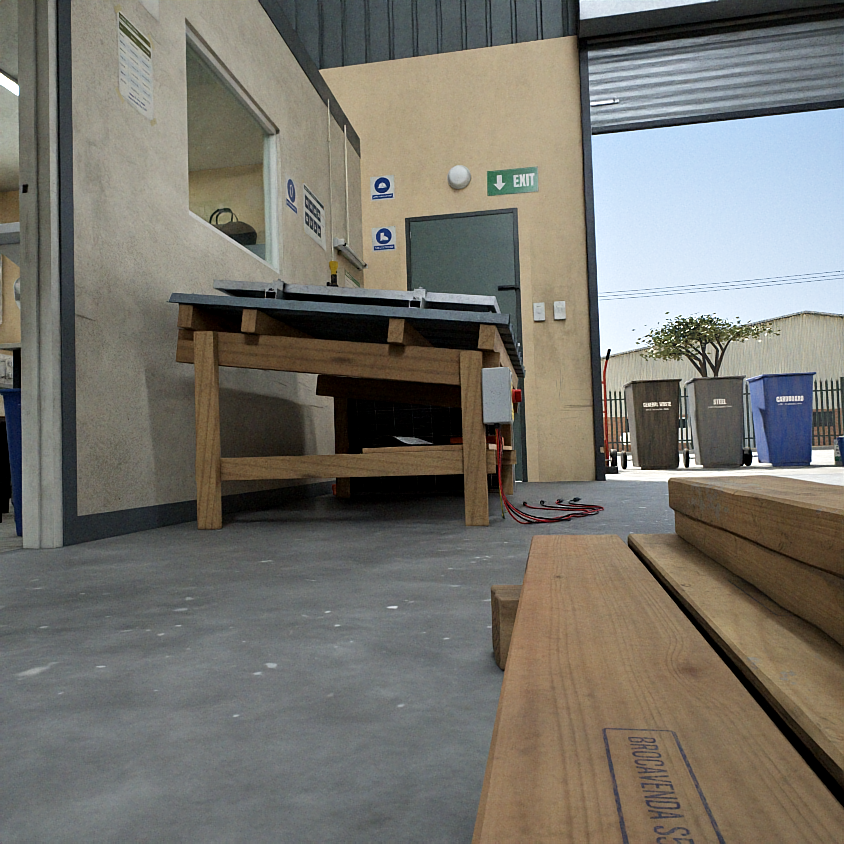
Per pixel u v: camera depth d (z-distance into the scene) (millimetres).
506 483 3704
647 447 7032
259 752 543
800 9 4869
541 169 5212
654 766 246
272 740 565
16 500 2289
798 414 6789
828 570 390
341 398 3881
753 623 440
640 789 230
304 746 552
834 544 380
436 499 3502
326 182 4571
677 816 211
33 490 1945
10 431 2287
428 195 5360
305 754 537
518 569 1347
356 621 964
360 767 511
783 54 4856
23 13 2015
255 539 1997
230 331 2639
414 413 3913
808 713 291
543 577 621
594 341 5009
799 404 6787
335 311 2269
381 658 784
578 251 5144
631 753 258
